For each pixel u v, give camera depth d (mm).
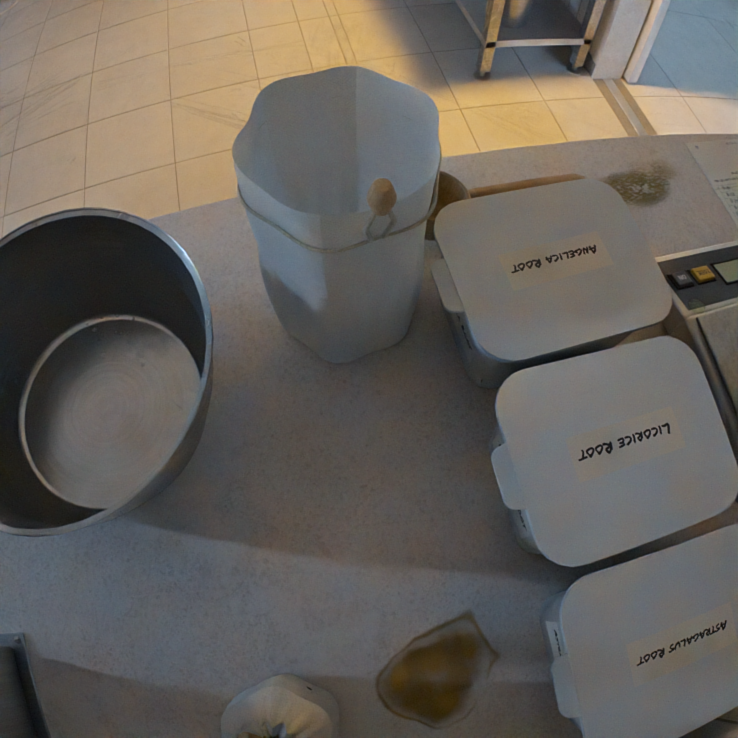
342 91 388
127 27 1954
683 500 384
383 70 1833
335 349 492
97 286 514
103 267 497
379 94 378
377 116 400
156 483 399
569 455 395
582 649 351
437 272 442
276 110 380
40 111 1802
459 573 474
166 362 530
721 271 536
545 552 373
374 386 528
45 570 467
